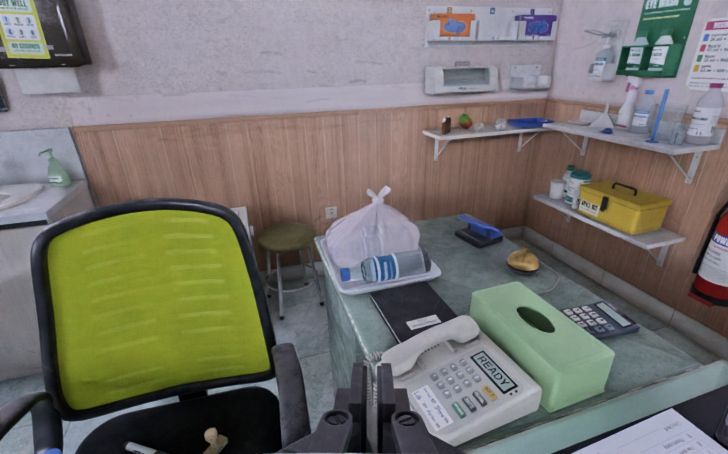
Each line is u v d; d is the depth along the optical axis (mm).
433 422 550
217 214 861
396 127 2155
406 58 2028
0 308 1467
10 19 1384
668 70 1665
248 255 888
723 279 1479
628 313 1968
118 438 886
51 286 812
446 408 566
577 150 2236
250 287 924
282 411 715
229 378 979
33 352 1574
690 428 539
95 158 1746
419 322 778
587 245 2269
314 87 1936
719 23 1505
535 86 2214
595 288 2184
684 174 1654
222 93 1812
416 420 143
